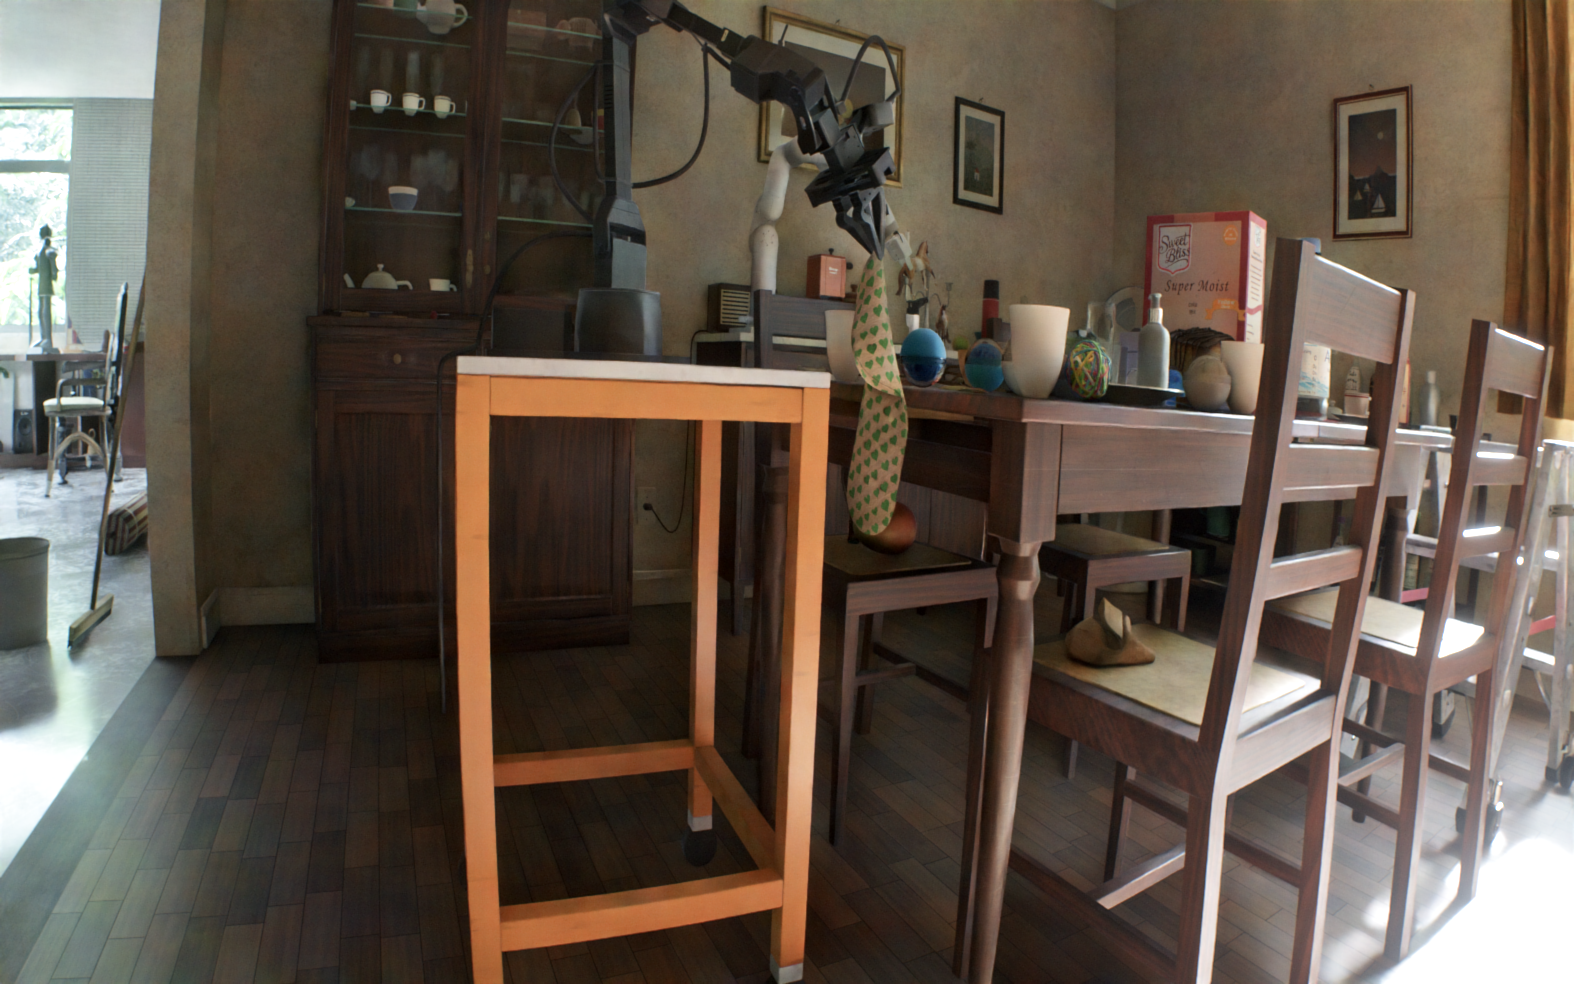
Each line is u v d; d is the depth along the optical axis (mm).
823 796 1870
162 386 2191
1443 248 2695
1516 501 1277
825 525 3119
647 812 1751
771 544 1679
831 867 1585
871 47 3536
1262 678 1096
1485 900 1317
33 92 5159
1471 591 2564
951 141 3797
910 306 3336
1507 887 1344
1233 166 3617
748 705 2025
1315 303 822
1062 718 1085
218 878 1300
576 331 1182
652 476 3290
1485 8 2440
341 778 1728
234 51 2430
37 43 4295
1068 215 4185
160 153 2118
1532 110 2231
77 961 1011
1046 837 1700
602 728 2152
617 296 1135
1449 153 2641
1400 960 1188
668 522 3339
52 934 1047
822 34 3425
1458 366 2661
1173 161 3950
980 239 3925
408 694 2234
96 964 1018
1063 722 1083
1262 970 1227
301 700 2098
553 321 1123
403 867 1444
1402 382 975
